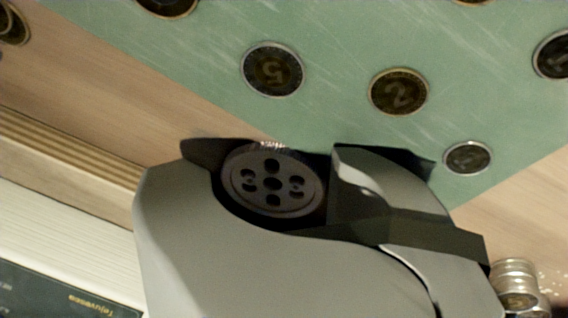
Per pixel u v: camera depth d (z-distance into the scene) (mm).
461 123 172
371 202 147
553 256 228
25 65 194
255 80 172
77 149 221
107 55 182
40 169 220
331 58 161
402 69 157
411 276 103
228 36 162
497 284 230
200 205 127
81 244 230
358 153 176
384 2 142
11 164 222
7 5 168
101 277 225
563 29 137
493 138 174
